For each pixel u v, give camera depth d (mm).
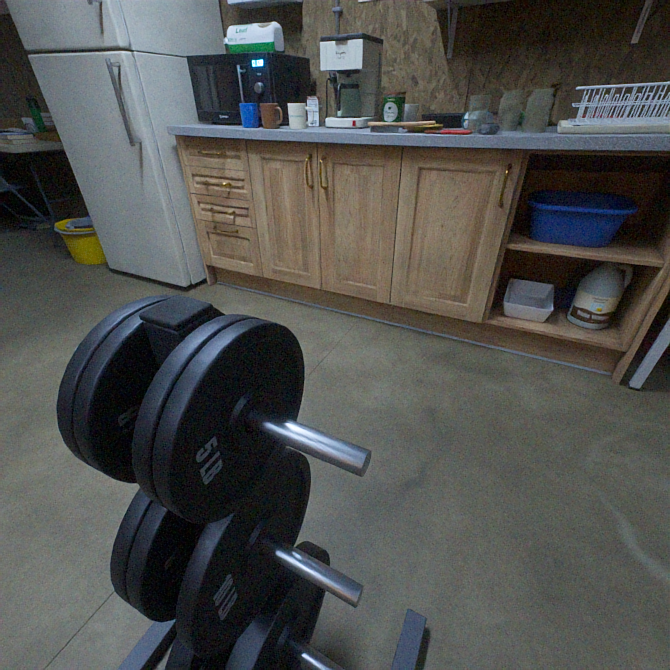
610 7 1477
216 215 2113
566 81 1623
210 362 294
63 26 1782
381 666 805
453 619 873
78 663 821
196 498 319
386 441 1314
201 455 316
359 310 2059
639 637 853
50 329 1984
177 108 1997
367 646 832
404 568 963
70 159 2217
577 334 1589
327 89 2069
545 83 1655
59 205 3743
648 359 1464
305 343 1850
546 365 1683
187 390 284
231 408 338
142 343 350
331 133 1555
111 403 336
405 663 777
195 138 1925
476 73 1744
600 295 1540
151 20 1785
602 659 820
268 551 487
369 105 1774
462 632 853
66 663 822
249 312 2128
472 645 834
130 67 1745
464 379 1602
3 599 927
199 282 2486
